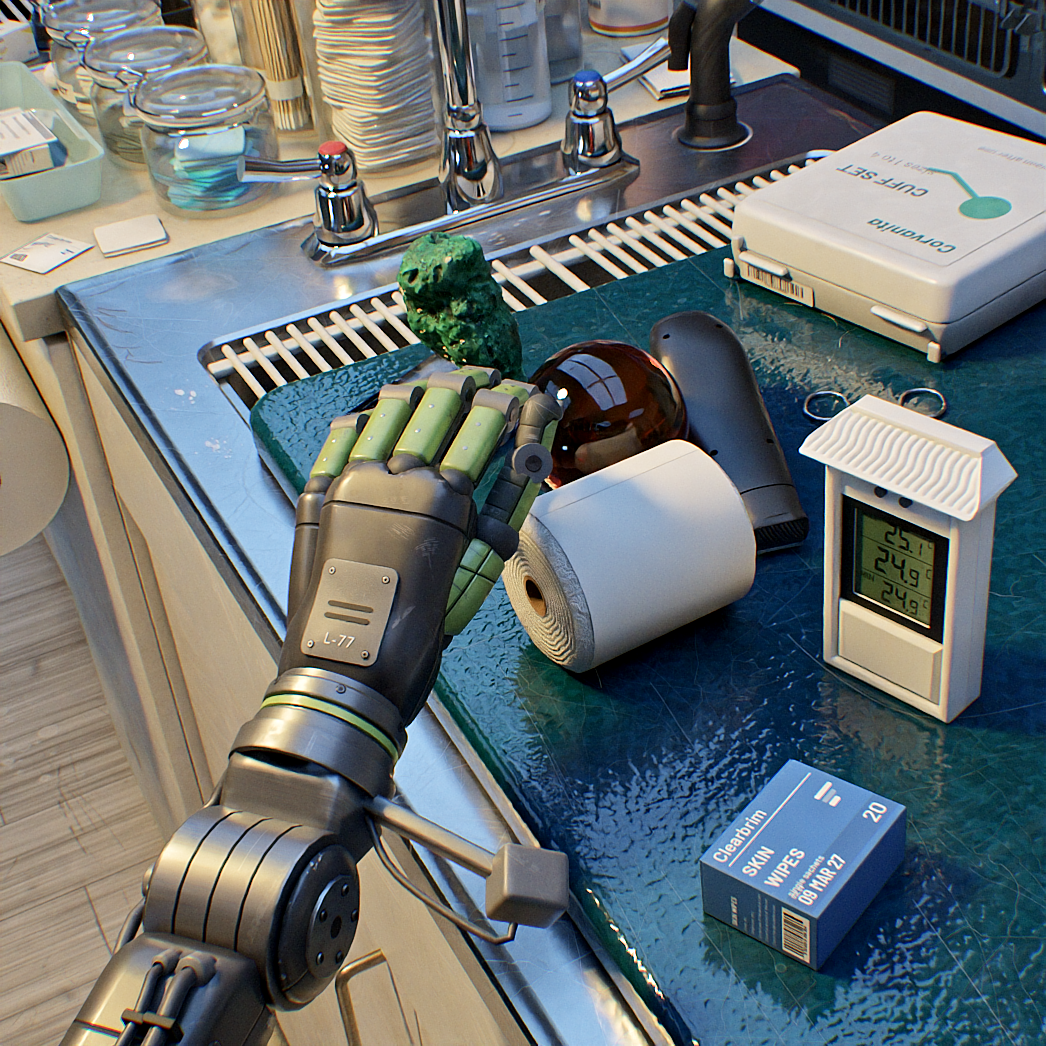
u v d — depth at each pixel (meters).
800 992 0.631
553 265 1.189
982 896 0.660
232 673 1.085
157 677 1.441
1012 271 0.977
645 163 1.310
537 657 0.800
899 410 0.699
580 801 0.721
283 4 1.346
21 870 2.033
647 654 0.794
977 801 0.700
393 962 0.898
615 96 1.424
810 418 0.942
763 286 1.060
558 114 1.404
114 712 1.922
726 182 1.275
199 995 0.578
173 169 1.278
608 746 0.746
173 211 1.304
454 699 0.783
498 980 0.681
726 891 0.648
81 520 1.479
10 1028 1.844
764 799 0.671
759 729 0.746
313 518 0.696
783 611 0.810
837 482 0.716
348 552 0.677
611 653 0.761
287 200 1.317
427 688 0.676
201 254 1.252
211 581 1.032
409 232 1.227
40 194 1.306
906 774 0.716
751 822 0.661
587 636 0.746
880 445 0.694
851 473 0.693
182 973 0.577
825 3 3.359
